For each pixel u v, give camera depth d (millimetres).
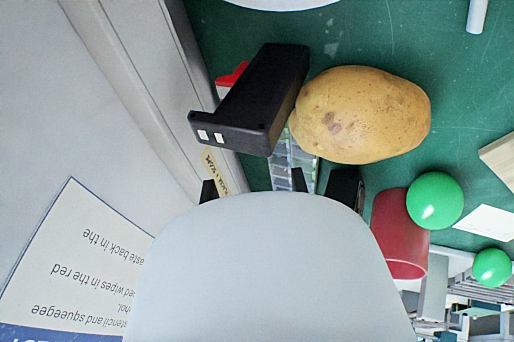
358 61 189
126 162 204
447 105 184
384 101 152
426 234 261
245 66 190
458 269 389
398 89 153
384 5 145
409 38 156
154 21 157
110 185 192
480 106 169
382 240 270
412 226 261
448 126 199
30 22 104
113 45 134
